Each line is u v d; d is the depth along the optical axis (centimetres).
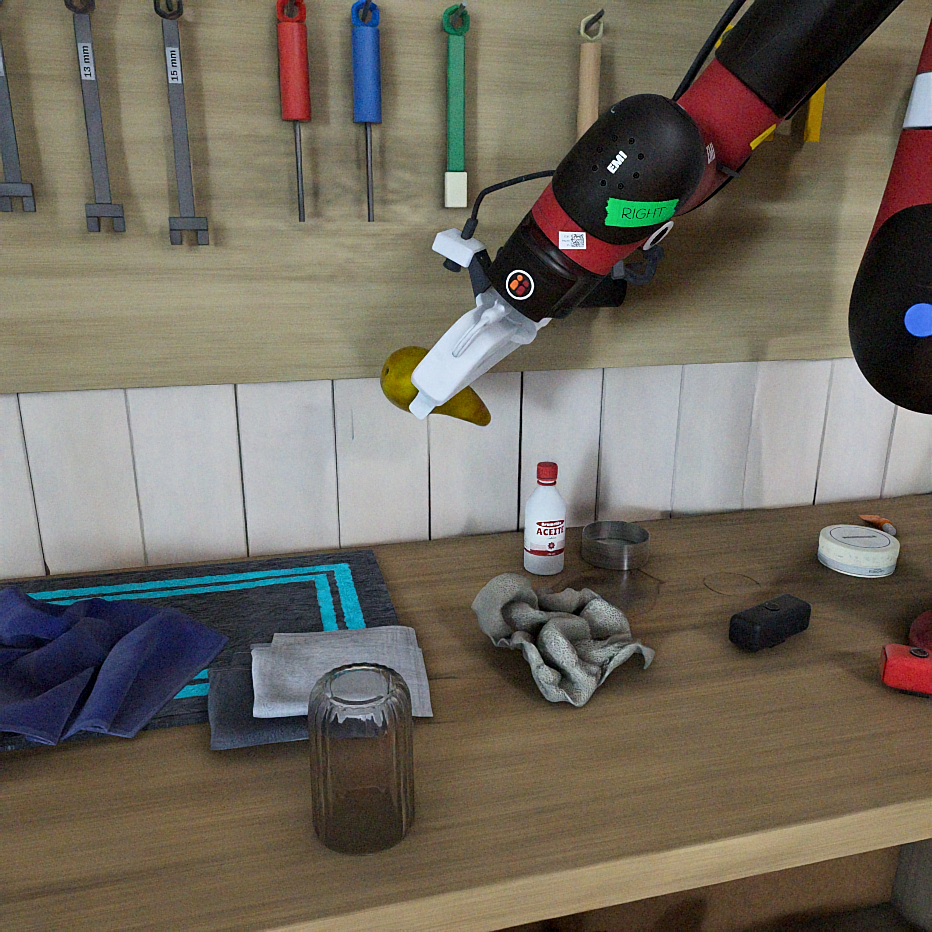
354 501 96.3
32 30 73.7
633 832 51.9
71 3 73.9
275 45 78.9
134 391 86.6
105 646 70.4
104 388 84.1
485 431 97.9
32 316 80.5
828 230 99.4
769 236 97.7
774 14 64.2
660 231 65.7
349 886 47.6
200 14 76.6
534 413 98.8
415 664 69.5
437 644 74.2
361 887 47.6
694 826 52.5
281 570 88.2
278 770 57.4
